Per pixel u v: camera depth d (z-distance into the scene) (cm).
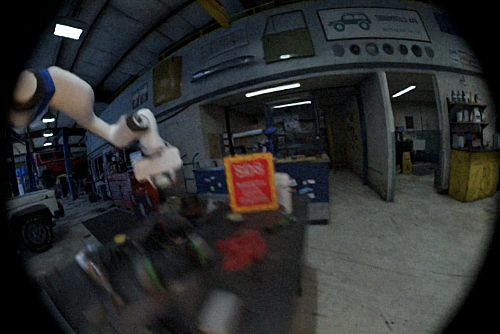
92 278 26.7
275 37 233.1
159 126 377.9
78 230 221.4
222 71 288.7
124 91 428.0
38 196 127.4
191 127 338.7
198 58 302.4
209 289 35.4
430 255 84.8
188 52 309.0
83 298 22.0
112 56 335.5
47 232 133.1
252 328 23.3
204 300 31.5
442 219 118.8
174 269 43.4
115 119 473.7
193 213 81.4
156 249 54.8
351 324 64.6
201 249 43.4
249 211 87.7
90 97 29.4
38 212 137.1
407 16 131.6
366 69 198.0
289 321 23.9
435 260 76.1
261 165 83.5
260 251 49.8
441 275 59.0
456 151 137.7
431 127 385.7
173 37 358.2
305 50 221.0
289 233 59.9
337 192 320.3
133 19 234.5
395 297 68.5
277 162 212.9
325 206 200.2
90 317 16.9
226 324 22.1
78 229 226.1
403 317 50.1
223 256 50.3
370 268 108.0
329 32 203.2
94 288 26.9
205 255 43.5
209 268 44.3
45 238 126.3
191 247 41.8
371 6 157.4
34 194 122.1
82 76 341.2
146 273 30.6
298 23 218.6
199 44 295.4
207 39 286.4
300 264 41.5
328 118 549.2
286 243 53.6
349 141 485.7
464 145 127.8
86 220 280.1
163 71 320.0
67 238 180.0
